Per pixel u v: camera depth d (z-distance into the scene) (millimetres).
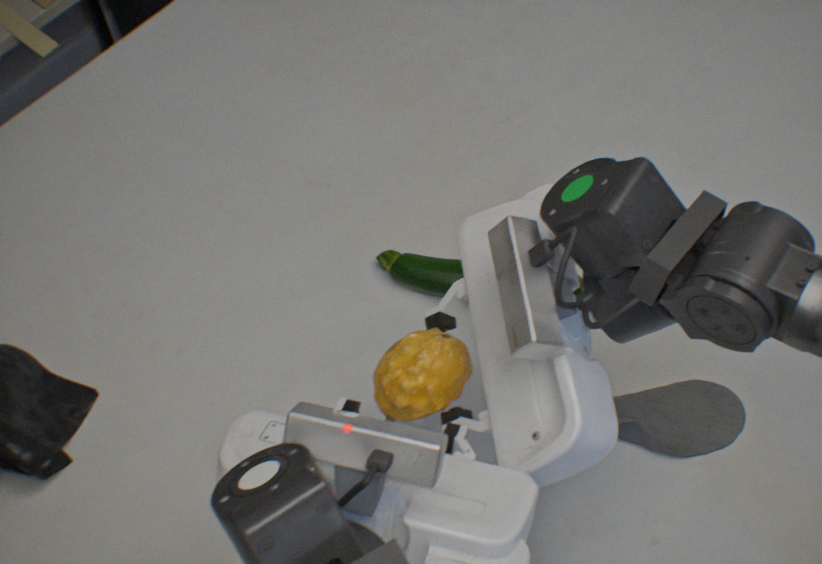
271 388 1153
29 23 1457
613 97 1316
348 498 666
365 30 1378
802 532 1065
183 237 1244
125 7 2211
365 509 712
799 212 1232
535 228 791
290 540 626
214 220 1253
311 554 633
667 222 750
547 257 763
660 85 1322
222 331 1186
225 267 1223
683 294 725
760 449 1105
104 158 1298
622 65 1338
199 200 1266
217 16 1395
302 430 695
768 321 711
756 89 1314
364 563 622
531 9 1384
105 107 1333
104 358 1176
